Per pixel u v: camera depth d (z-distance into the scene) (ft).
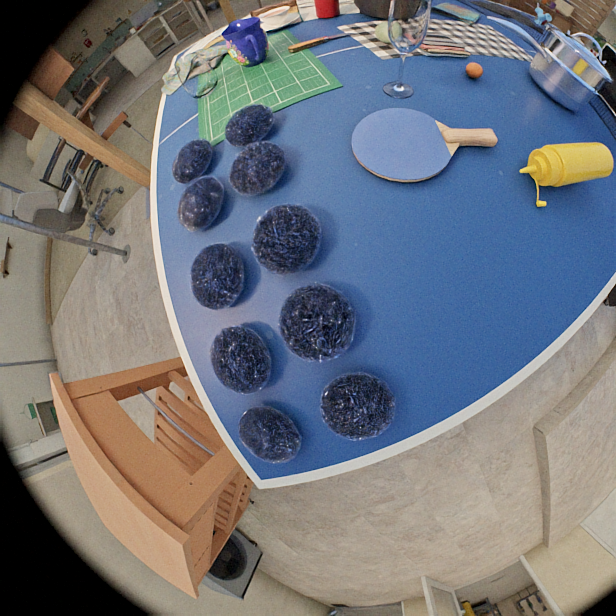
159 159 1.013
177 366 2.134
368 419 0.760
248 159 0.858
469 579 2.369
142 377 1.500
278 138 1.000
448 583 2.394
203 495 0.832
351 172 0.974
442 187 0.968
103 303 3.386
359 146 0.953
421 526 2.907
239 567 1.699
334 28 1.149
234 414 0.865
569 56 0.571
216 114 1.029
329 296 0.826
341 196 0.962
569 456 2.554
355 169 0.976
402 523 2.931
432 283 0.924
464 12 1.208
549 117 1.048
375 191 0.964
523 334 0.900
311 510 2.980
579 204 0.972
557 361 3.272
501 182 0.975
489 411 3.207
